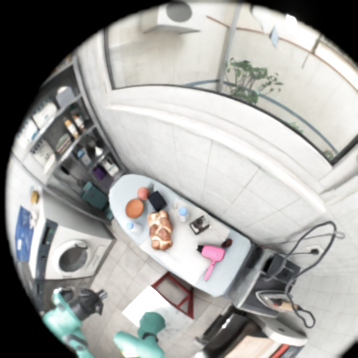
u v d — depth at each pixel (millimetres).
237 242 629
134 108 310
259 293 391
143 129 407
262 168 283
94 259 892
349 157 105
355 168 104
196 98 216
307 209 280
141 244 555
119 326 714
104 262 1120
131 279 1124
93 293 175
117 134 581
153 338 265
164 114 288
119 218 589
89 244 780
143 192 596
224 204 572
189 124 270
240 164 318
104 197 1199
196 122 277
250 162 291
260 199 388
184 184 643
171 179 689
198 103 227
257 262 521
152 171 767
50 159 289
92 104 371
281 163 256
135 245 1317
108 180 1091
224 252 545
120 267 1155
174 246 581
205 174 458
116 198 633
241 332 608
